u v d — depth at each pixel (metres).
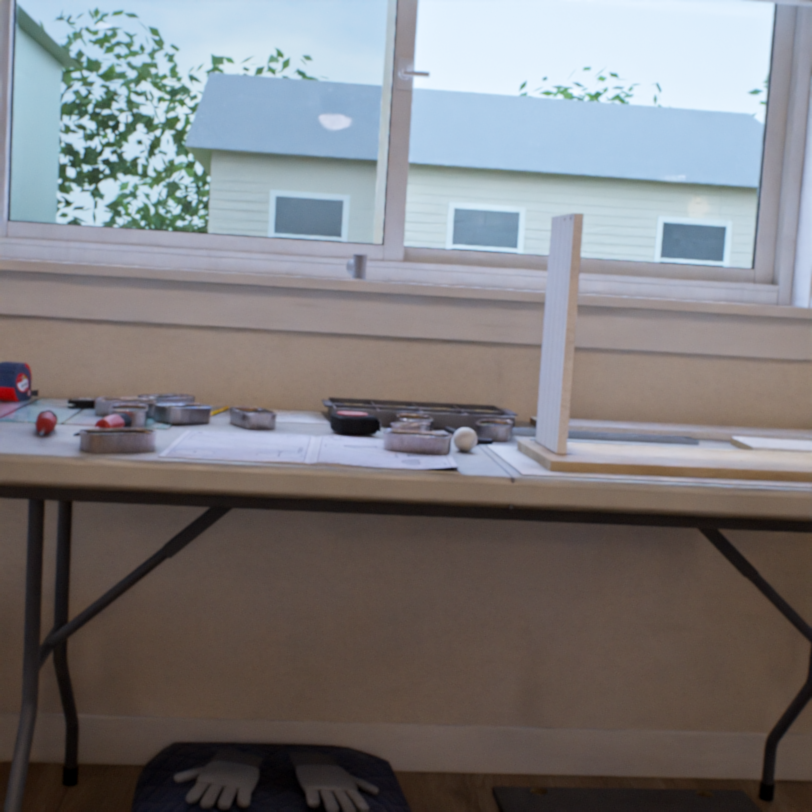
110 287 2.433
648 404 2.571
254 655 2.548
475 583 2.575
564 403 1.888
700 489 1.786
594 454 1.918
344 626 2.559
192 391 2.484
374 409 2.353
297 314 2.471
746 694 2.654
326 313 2.476
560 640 2.604
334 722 2.567
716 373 2.578
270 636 2.547
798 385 2.596
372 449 1.932
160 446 1.848
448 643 2.583
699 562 2.615
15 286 2.417
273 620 2.545
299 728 2.558
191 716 2.549
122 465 1.704
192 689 2.544
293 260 2.563
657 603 2.615
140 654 2.527
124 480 1.703
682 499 1.777
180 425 2.108
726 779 2.654
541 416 2.001
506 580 2.581
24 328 2.442
